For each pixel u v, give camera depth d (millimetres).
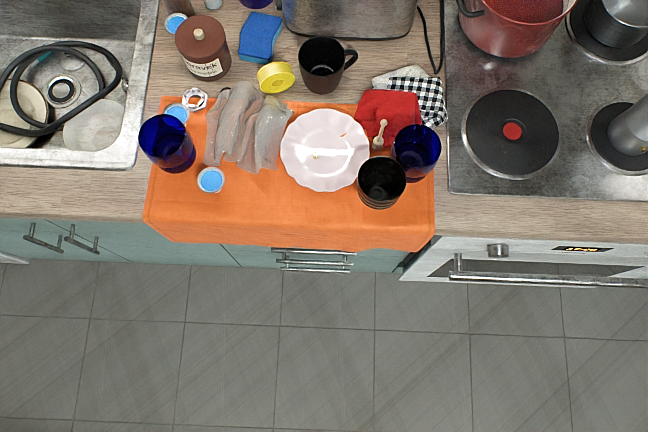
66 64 1201
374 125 975
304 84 1012
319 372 1730
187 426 1680
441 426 1688
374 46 1037
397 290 1810
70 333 1756
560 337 1773
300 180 936
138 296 1794
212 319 1775
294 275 1820
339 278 1819
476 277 1096
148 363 1732
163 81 1010
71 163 956
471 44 1034
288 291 1804
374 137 973
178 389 1710
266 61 1006
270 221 931
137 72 1012
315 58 1000
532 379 1732
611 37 1000
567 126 986
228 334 1761
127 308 1782
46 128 1099
